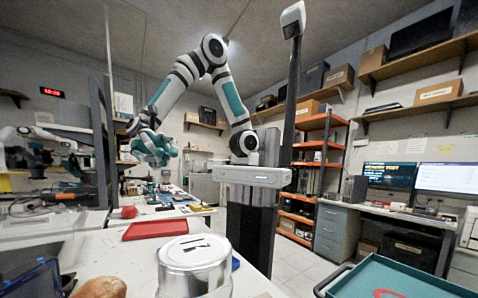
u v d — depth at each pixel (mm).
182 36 2302
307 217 2363
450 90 1427
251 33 2180
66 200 1034
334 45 2300
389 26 1930
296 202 2668
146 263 512
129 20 2091
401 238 1804
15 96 2451
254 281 460
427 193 1743
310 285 1580
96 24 2185
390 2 1685
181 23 2089
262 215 870
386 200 2029
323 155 2029
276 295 414
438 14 1512
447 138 1616
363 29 2019
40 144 1287
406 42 1685
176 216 1048
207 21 2038
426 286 507
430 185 1603
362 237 2263
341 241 1862
